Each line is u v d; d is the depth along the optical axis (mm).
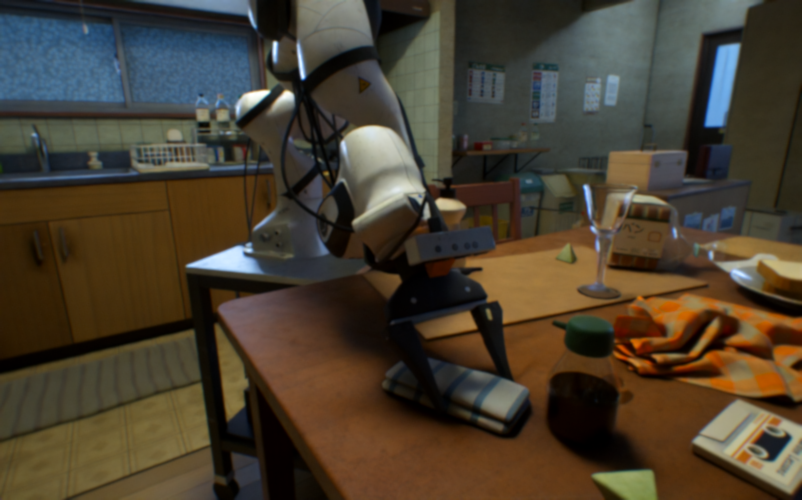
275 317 632
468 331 573
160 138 2376
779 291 648
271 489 725
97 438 1416
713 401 424
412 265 416
